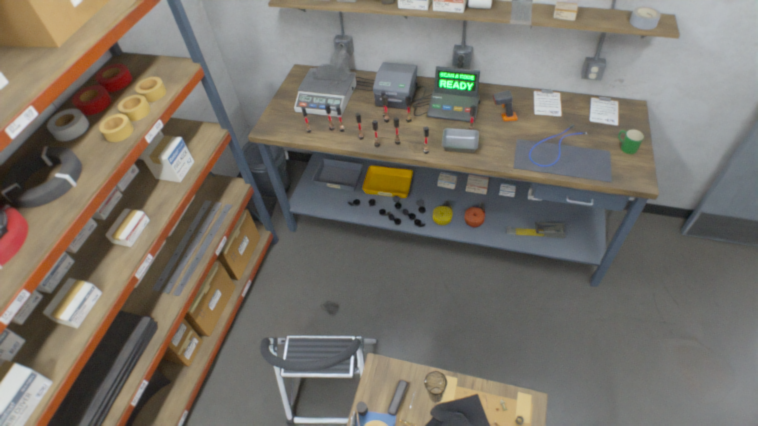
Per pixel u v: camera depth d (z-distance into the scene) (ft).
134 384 6.731
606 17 7.041
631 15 6.894
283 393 7.705
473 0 7.276
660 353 8.473
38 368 5.478
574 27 6.981
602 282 9.470
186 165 7.351
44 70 4.745
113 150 5.865
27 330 5.812
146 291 7.719
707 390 7.997
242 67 10.308
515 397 5.505
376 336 9.103
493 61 8.591
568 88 8.605
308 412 8.288
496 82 8.920
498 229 9.602
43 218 5.221
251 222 9.687
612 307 9.114
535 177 7.397
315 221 10.997
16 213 5.085
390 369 5.828
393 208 10.145
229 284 9.177
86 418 6.175
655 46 7.567
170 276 7.874
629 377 8.251
